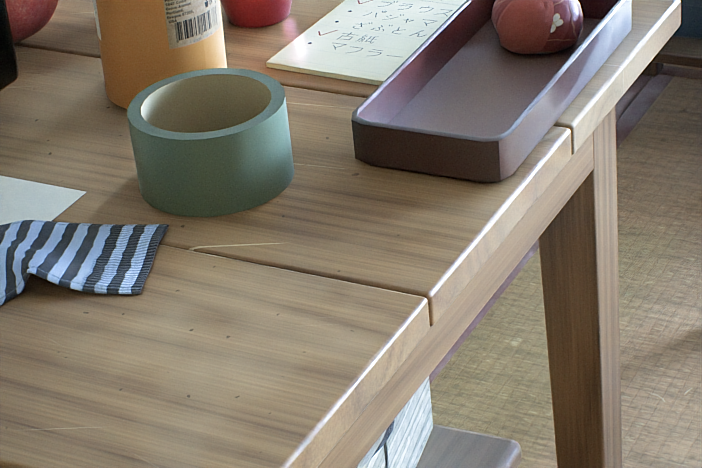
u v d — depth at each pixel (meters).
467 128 1.115
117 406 0.903
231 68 1.109
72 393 0.917
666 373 2.089
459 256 0.997
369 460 1.161
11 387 0.926
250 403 0.896
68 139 1.160
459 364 2.140
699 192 2.432
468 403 2.072
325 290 0.978
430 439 1.306
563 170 1.212
